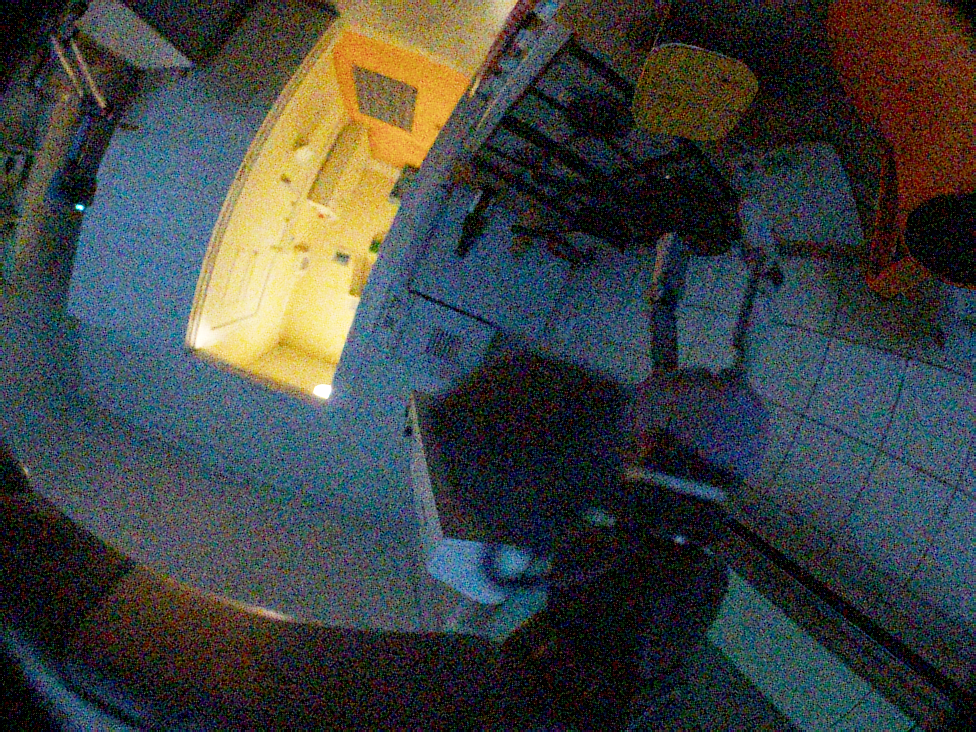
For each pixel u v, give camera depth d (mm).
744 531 250
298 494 1622
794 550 272
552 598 94
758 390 478
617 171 576
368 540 1587
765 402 458
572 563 91
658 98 193
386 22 1035
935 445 161
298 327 3569
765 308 93
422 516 479
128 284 910
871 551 201
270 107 1045
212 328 1654
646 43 232
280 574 1063
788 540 305
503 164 811
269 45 870
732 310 576
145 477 956
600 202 801
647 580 69
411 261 1037
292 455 1607
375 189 3452
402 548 1654
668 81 172
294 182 2051
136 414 1164
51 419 599
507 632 405
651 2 172
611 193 572
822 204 280
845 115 149
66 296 703
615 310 940
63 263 615
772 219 391
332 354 3798
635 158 534
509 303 1186
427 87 1632
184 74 464
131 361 1110
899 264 89
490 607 797
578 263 1250
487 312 1168
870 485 243
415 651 62
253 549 1093
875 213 222
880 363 275
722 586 75
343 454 1710
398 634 68
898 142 56
